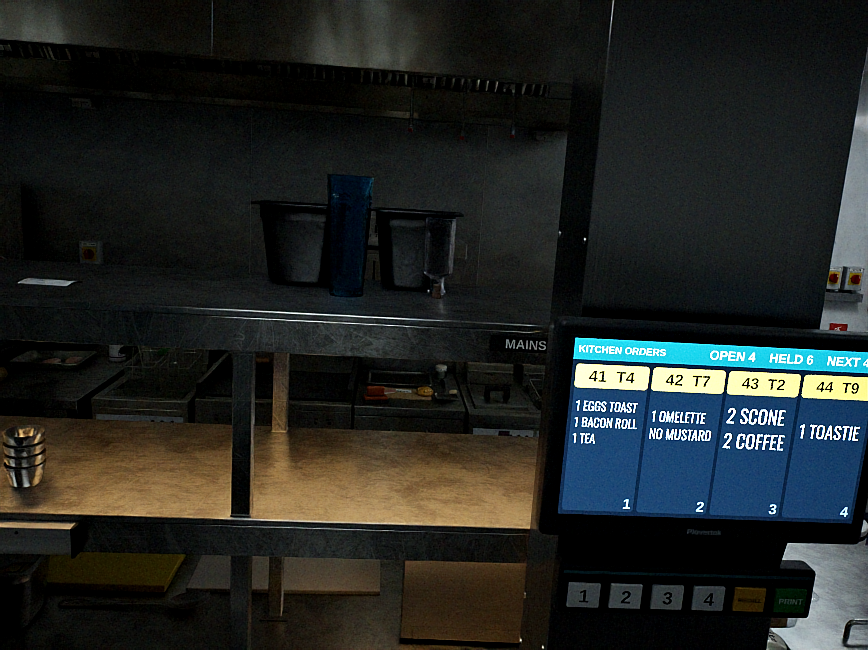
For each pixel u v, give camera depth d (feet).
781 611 2.959
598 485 2.740
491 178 12.385
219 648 4.802
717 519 2.800
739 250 2.876
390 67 7.021
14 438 3.740
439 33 6.988
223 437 4.752
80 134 11.842
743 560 2.999
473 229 12.536
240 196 12.188
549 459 2.716
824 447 2.767
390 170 12.256
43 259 12.192
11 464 3.776
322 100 11.649
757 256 2.885
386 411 10.322
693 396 2.694
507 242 12.616
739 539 2.829
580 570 2.882
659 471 2.744
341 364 12.078
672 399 2.691
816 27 2.727
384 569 5.926
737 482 2.773
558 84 7.246
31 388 10.131
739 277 2.898
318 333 3.469
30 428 3.934
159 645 4.794
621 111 2.743
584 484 2.736
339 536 3.679
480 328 3.513
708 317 2.922
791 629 5.259
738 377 2.690
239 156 12.061
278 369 4.827
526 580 3.636
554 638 3.164
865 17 2.731
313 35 6.922
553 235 12.642
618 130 2.756
